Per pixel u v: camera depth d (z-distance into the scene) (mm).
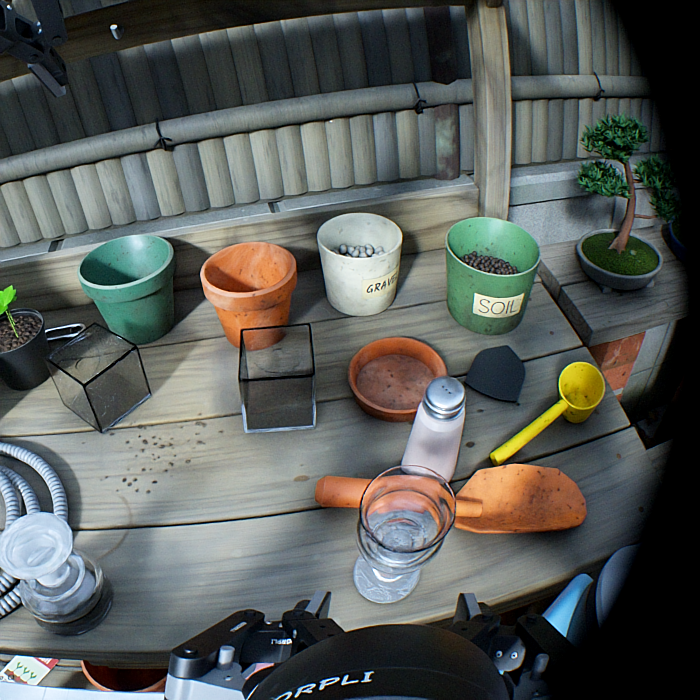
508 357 483
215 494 512
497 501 366
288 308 633
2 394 739
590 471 333
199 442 572
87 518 538
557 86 636
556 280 583
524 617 120
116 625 429
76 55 626
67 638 431
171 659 144
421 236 675
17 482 584
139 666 502
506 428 425
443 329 565
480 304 510
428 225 663
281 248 640
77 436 637
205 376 649
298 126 842
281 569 421
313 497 468
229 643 153
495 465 400
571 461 355
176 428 597
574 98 644
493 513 360
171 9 573
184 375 663
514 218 794
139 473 565
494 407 451
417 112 774
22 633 447
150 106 868
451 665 69
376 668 74
